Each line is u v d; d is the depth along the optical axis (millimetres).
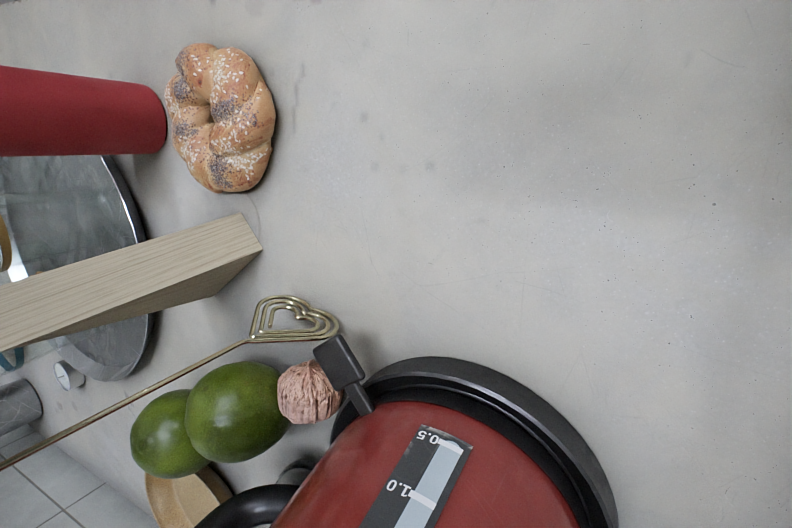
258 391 274
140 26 299
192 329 365
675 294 179
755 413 176
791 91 146
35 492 540
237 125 242
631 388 198
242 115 241
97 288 228
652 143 169
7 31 388
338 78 232
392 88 218
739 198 160
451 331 238
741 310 169
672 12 156
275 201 278
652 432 198
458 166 211
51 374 555
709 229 167
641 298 186
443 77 203
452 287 230
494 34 187
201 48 247
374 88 223
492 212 209
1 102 227
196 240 270
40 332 206
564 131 184
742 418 179
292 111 253
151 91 305
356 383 231
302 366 276
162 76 301
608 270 189
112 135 281
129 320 410
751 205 159
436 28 199
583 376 207
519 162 196
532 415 203
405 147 223
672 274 178
